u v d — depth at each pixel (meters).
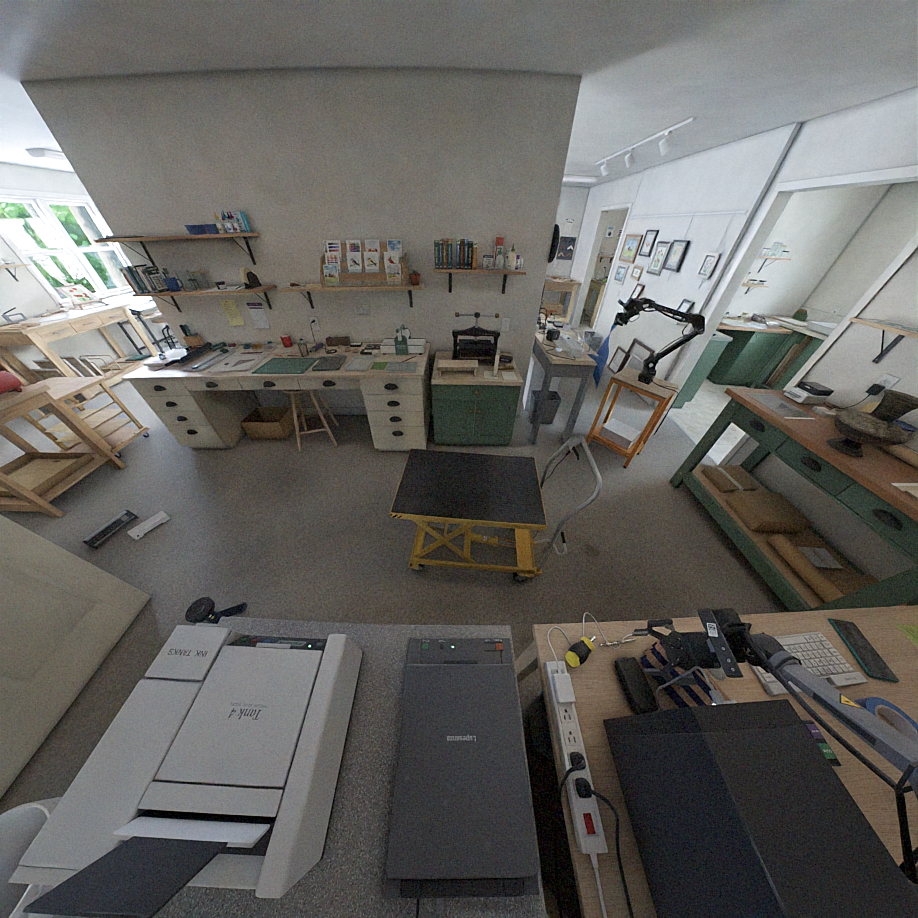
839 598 1.158
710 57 1.158
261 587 1.529
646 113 1.760
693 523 1.925
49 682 1.018
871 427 1.080
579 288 5.204
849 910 0.247
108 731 0.452
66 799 0.389
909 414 1.274
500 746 0.542
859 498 1.106
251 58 1.264
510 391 2.131
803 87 1.301
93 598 1.184
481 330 2.163
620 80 1.402
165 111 1.446
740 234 2.100
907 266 1.266
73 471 1.971
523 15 0.999
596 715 0.624
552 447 2.581
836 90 1.294
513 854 0.434
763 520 1.566
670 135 1.991
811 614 0.791
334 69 1.369
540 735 0.936
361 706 0.633
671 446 2.632
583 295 5.180
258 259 1.976
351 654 0.624
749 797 0.309
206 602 1.181
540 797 0.946
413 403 2.104
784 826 0.291
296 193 1.726
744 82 1.315
